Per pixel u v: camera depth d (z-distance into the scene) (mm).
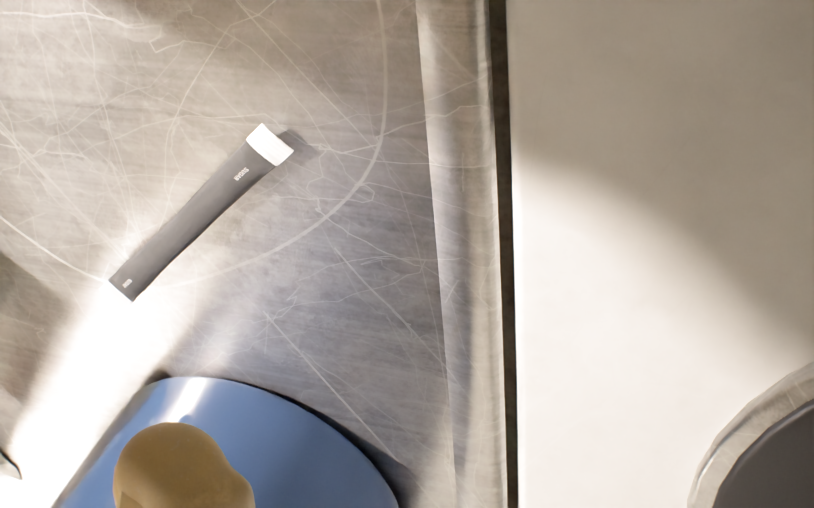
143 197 327
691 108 243
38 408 429
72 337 388
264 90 285
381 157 285
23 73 313
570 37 243
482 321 307
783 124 237
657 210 264
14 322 396
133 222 336
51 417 429
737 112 240
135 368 385
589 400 314
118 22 288
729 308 275
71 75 306
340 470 352
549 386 316
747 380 288
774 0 220
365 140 284
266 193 308
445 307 311
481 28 251
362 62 269
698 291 275
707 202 258
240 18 273
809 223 251
